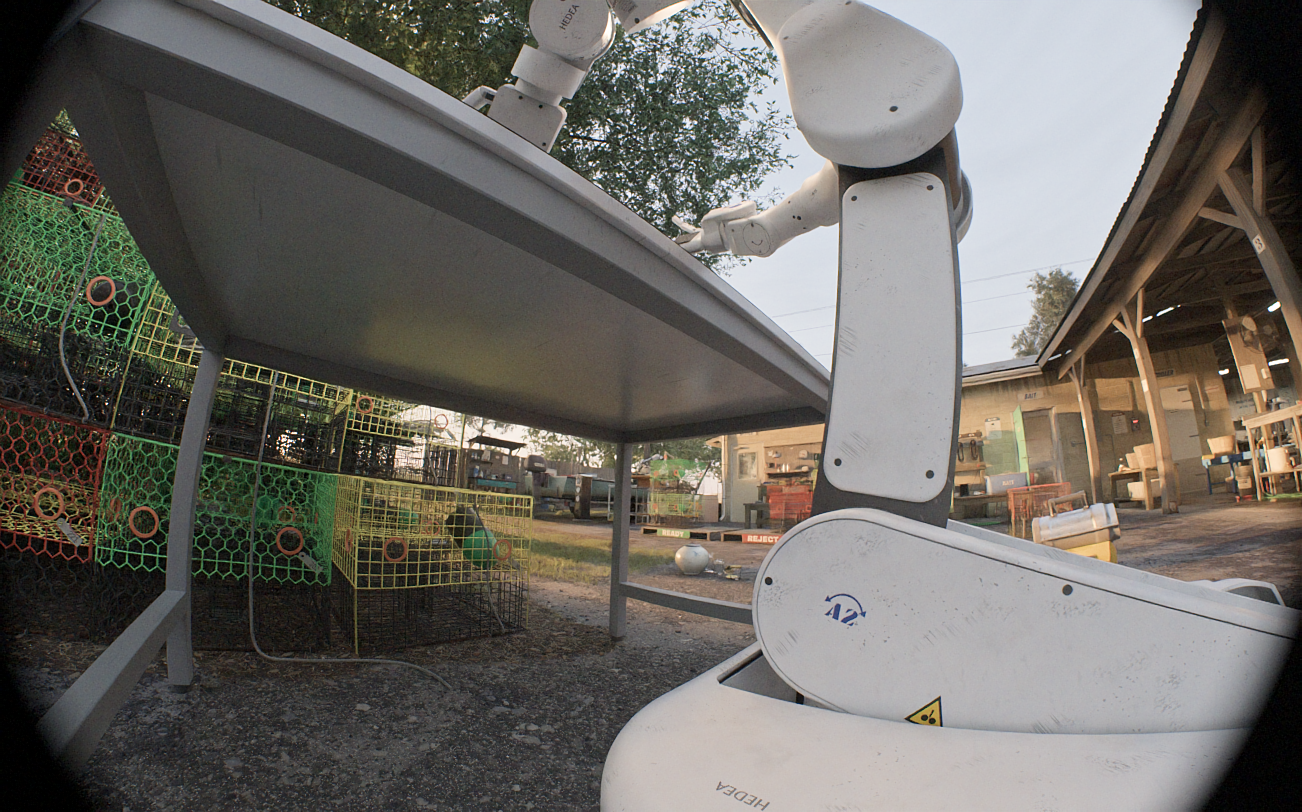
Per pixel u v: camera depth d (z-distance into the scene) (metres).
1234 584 0.107
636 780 0.133
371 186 0.277
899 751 0.130
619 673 0.971
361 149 0.194
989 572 0.155
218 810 0.198
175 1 0.080
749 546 4.285
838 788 0.114
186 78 0.104
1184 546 1.069
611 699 0.811
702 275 0.435
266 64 0.131
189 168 0.198
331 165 0.245
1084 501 1.347
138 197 0.167
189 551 0.459
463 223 0.341
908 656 0.171
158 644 0.283
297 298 0.460
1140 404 4.162
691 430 1.224
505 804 0.406
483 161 0.251
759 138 5.355
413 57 3.086
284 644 0.713
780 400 0.934
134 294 0.507
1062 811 0.058
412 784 0.400
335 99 0.168
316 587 1.207
